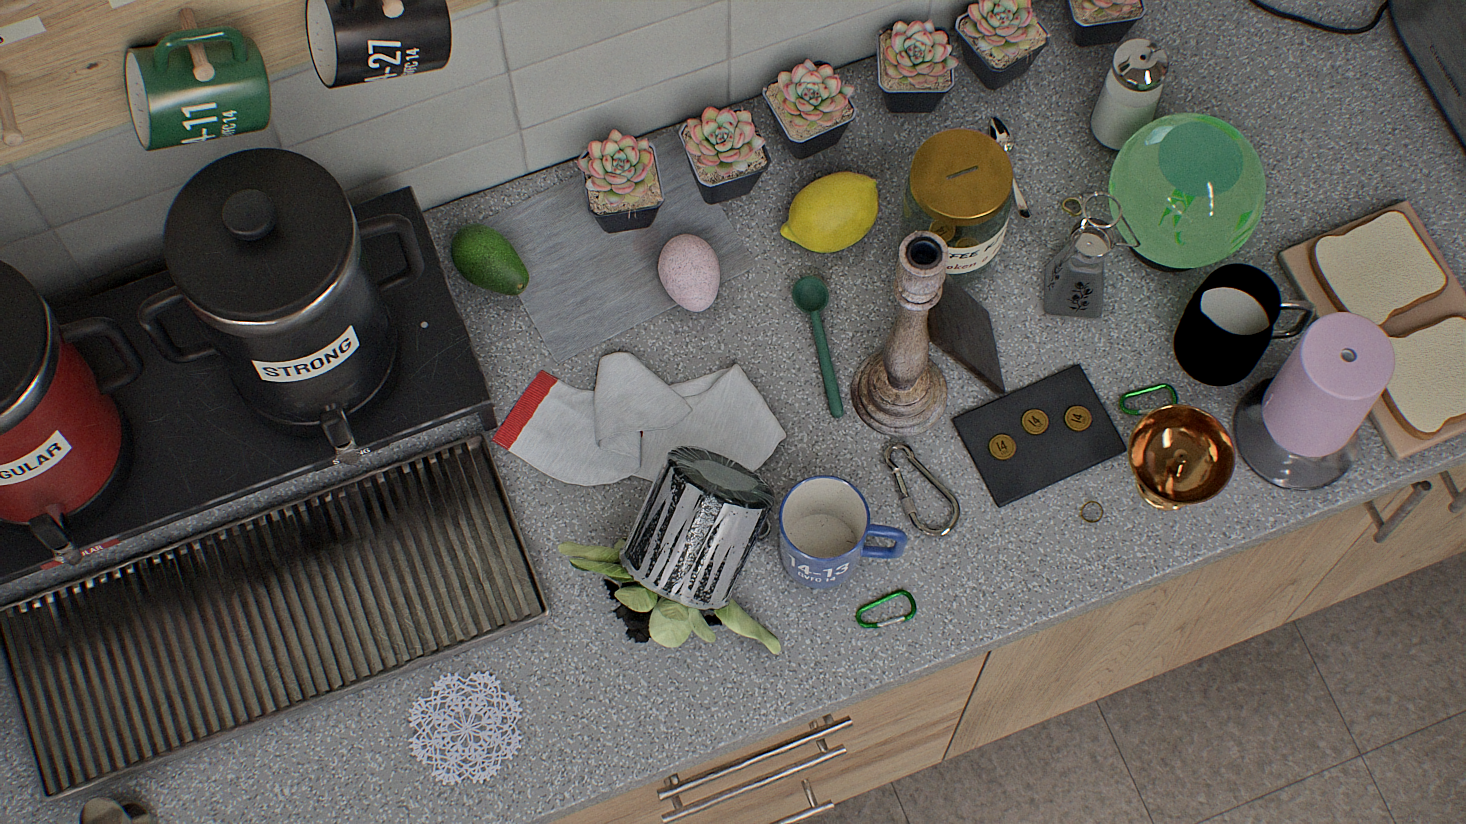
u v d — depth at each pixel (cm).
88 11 158.7
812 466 200.4
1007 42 209.2
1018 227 209.8
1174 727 284.8
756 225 209.7
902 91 208.0
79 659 191.2
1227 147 195.1
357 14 163.9
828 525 197.6
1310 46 217.6
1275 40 217.8
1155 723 285.0
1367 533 240.1
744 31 203.6
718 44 204.0
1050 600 195.6
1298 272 206.3
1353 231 206.5
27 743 188.3
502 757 189.9
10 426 161.1
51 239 189.5
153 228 194.5
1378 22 218.7
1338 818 280.3
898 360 191.4
